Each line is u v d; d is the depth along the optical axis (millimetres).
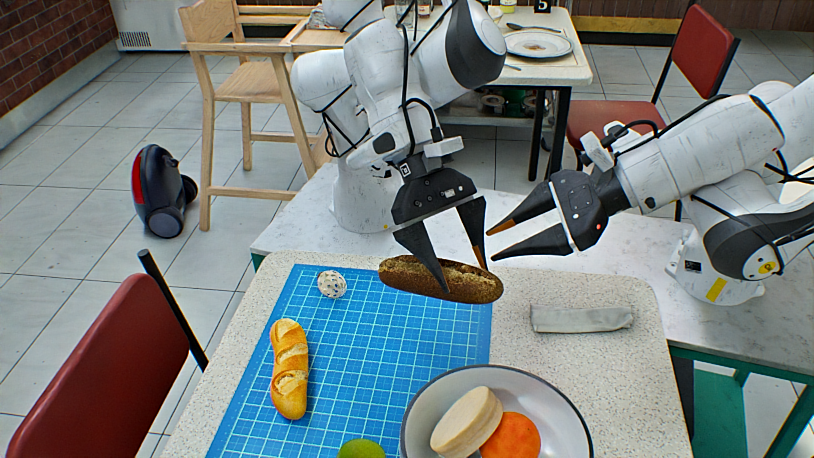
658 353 910
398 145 761
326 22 2090
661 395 847
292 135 2651
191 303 2108
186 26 1988
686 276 1152
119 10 3908
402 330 959
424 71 815
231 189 2313
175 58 4030
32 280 2225
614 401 842
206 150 2249
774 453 1132
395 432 809
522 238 1302
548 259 1244
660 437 793
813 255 2224
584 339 937
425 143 784
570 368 892
